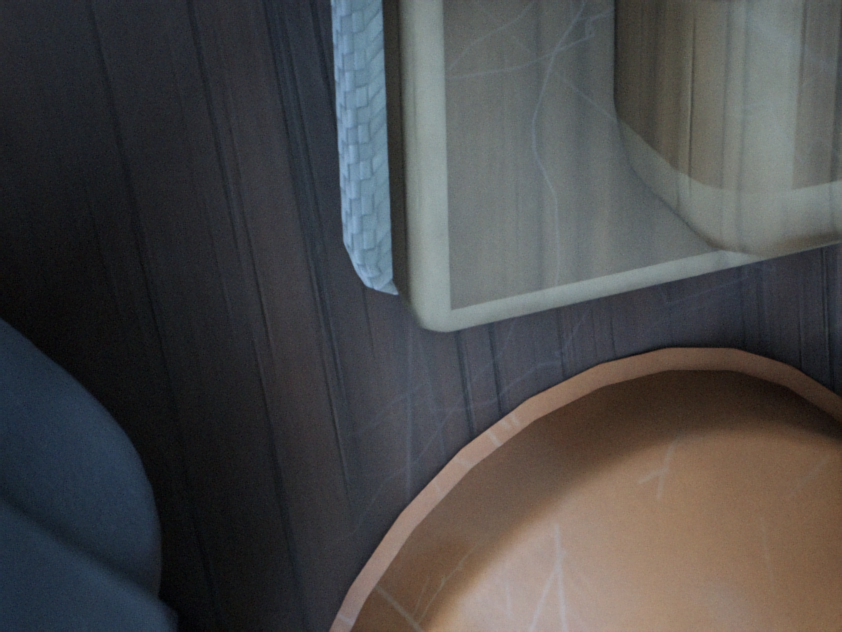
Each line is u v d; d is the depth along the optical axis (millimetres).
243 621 188
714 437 191
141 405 173
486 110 155
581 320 193
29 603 102
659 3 143
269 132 169
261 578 187
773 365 207
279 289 176
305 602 191
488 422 193
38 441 117
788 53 139
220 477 180
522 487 188
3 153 158
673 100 144
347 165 167
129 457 123
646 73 148
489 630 183
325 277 177
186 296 171
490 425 193
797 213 145
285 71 167
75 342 168
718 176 143
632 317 196
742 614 186
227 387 177
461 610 183
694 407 194
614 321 195
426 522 192
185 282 171
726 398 198
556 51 156
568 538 184
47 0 155
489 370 190
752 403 198
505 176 158
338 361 182
